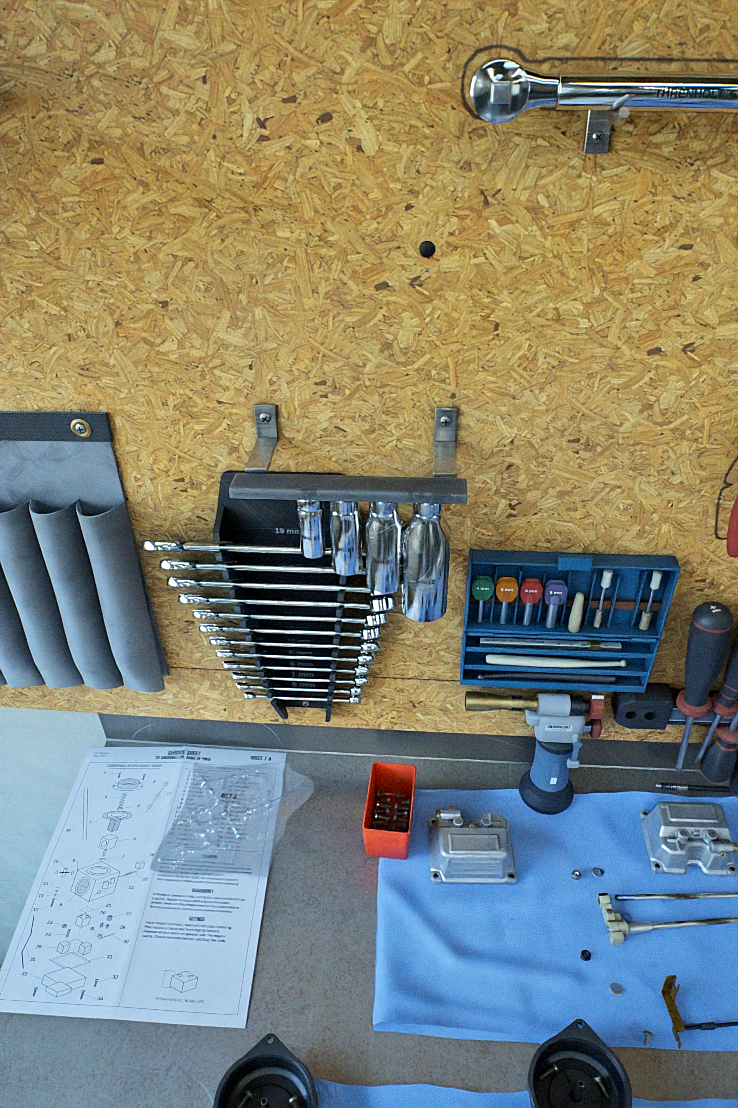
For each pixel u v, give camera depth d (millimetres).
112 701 761
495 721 730
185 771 782
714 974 609
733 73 373
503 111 390
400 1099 544
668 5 386
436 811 705
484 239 467
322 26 406
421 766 788
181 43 416
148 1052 574
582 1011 590
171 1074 561
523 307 491
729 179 434
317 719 750
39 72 430
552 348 505
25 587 635
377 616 630
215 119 439
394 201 459
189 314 513
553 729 681
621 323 491
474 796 755
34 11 411
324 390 538
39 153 457
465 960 623
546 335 501
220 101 433
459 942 638
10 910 1138
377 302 497
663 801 707
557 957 626
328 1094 548
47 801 946
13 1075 560
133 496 607
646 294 478
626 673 655
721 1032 573
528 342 504
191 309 510
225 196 465
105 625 660
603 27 395
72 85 433
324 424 554
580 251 466
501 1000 598
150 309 513
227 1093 540
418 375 525
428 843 715
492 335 504
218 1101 525
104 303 513
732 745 675
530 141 432
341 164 448
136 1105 544
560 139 430
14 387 557
